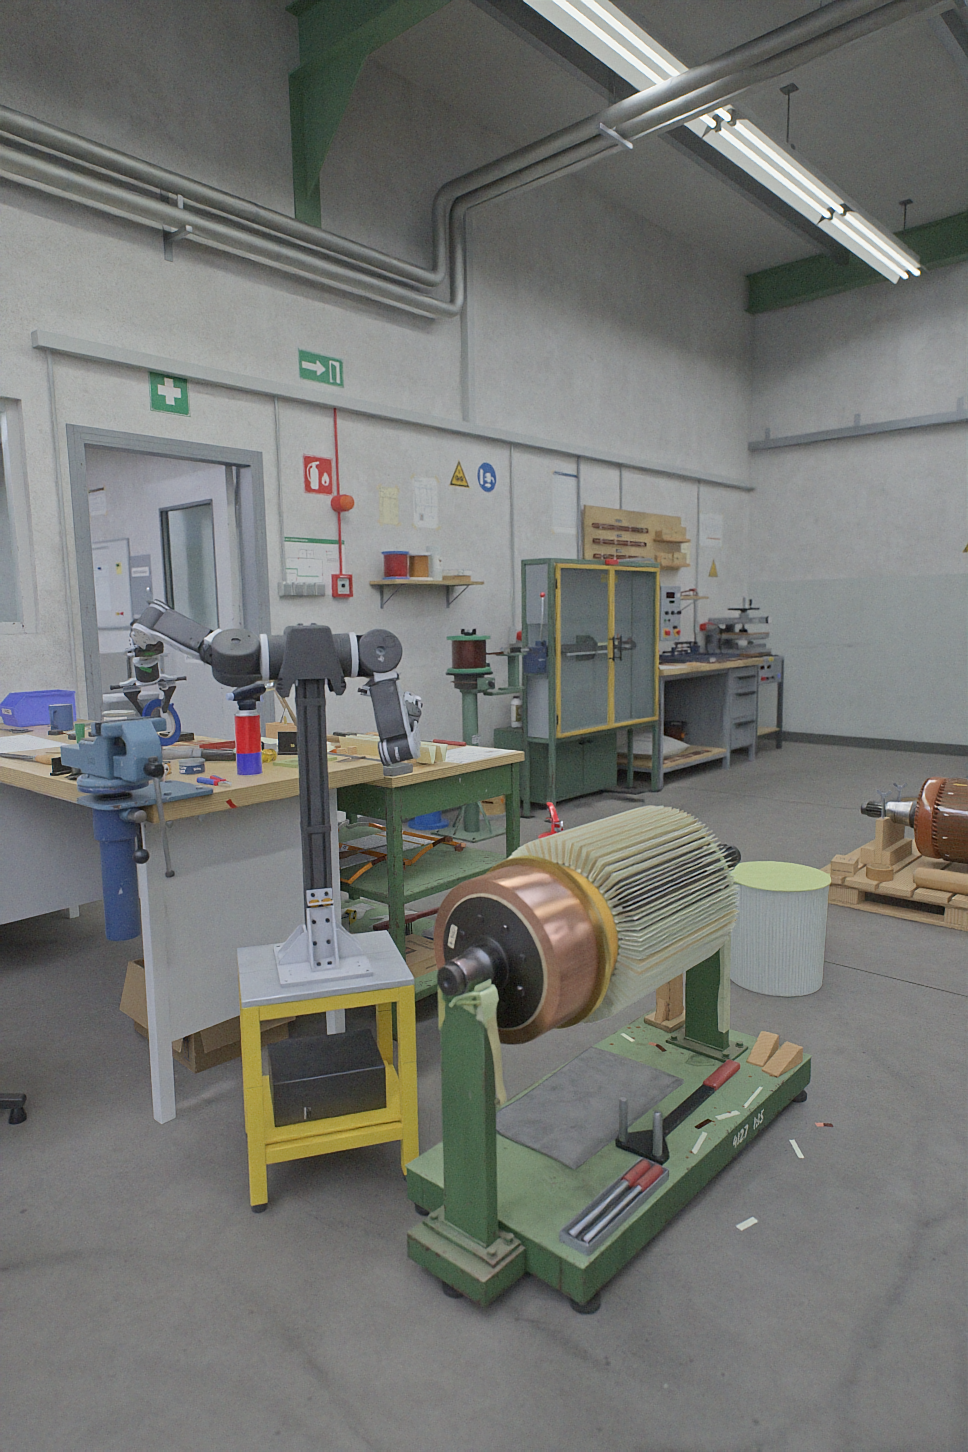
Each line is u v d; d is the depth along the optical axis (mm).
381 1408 1470
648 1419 1443
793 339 8145
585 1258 1643
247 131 4403
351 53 4345
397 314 5181
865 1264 1770
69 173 3651
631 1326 1625
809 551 8243
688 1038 2435
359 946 2129
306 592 4803
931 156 6125
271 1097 2088
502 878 1720
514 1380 1517
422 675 5535
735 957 3062
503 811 5641
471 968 1648
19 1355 1593
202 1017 2357
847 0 3627
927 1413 1451
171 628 1965
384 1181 2042
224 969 2395
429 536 5494
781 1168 2068
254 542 4587
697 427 7754
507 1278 1672
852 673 8102
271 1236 1872
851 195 6659
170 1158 2147
